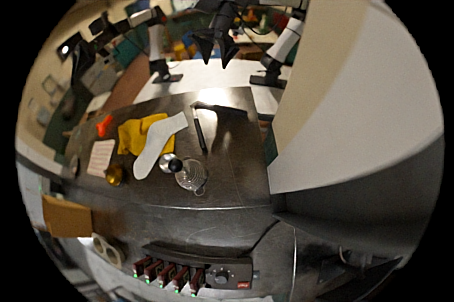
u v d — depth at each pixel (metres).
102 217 0.297
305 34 0.086
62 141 1.060
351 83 0.057
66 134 0.580
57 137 0.916
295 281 0.201
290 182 0.188
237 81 0.562
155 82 0.603
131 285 0.602
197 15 2.304
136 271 0.144
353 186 0.100
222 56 0.290
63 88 0.834
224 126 0.389
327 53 0.070
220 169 0.336
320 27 0.061
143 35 2.731
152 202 0.303
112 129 0.424
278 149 0.243
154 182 0.327
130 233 0.284
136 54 2.796
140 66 2.480
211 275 0.202
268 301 0.599
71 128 1.310
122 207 0.323
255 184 0.315
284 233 0.283
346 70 0.057
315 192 0.184
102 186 0.320
